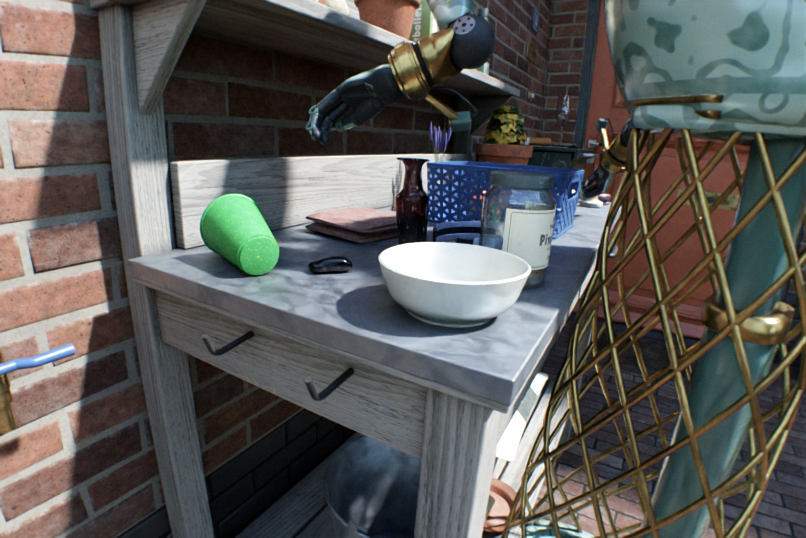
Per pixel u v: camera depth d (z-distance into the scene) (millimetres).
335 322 380
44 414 543
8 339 496
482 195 791
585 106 2386
